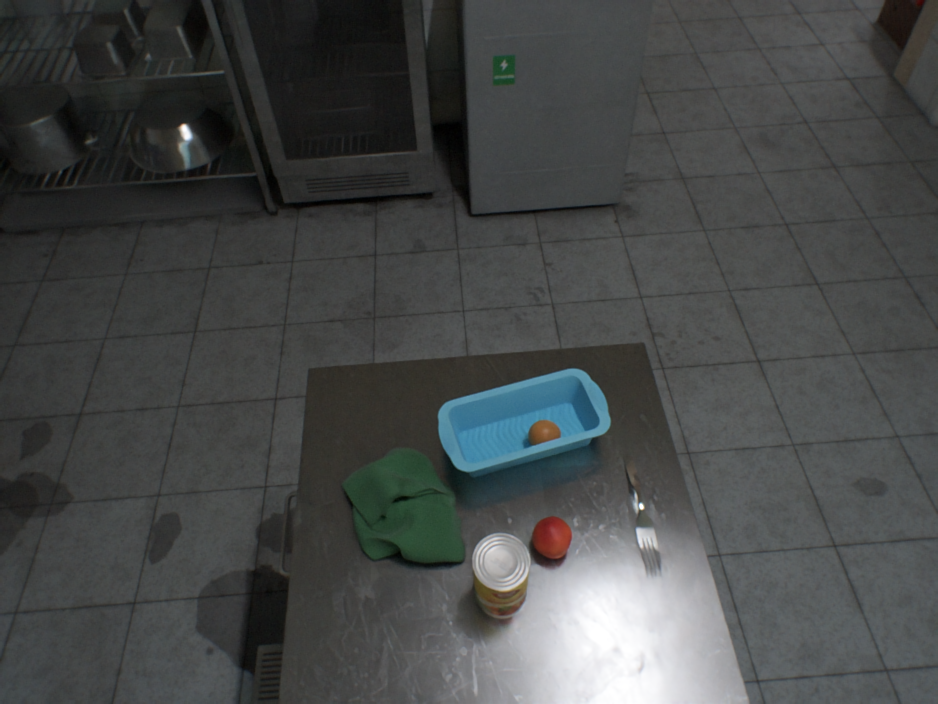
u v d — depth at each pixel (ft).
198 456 6.885
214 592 6.039
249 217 9.067
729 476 6.528
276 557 6.211
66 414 7.258
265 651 5.716
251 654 5.710
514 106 7.672
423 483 3.631
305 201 9.221
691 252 8.360
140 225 9.054
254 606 5.951
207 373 7.517
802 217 8.663
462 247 8.566
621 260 8.323
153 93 9.514
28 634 5.884
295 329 7.853
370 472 3.561
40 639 5.854
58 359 7.719
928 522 6.179
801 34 11.335
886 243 8.329
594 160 8.282
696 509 6.337
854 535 6.132
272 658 5.680
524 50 7.192
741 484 6.473
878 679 5.417
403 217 8.950
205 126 8.637
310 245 8.694
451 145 9.853
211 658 5.703
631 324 7.705
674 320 7.717
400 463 3.634
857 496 6.355
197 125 8.577
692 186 9.106
